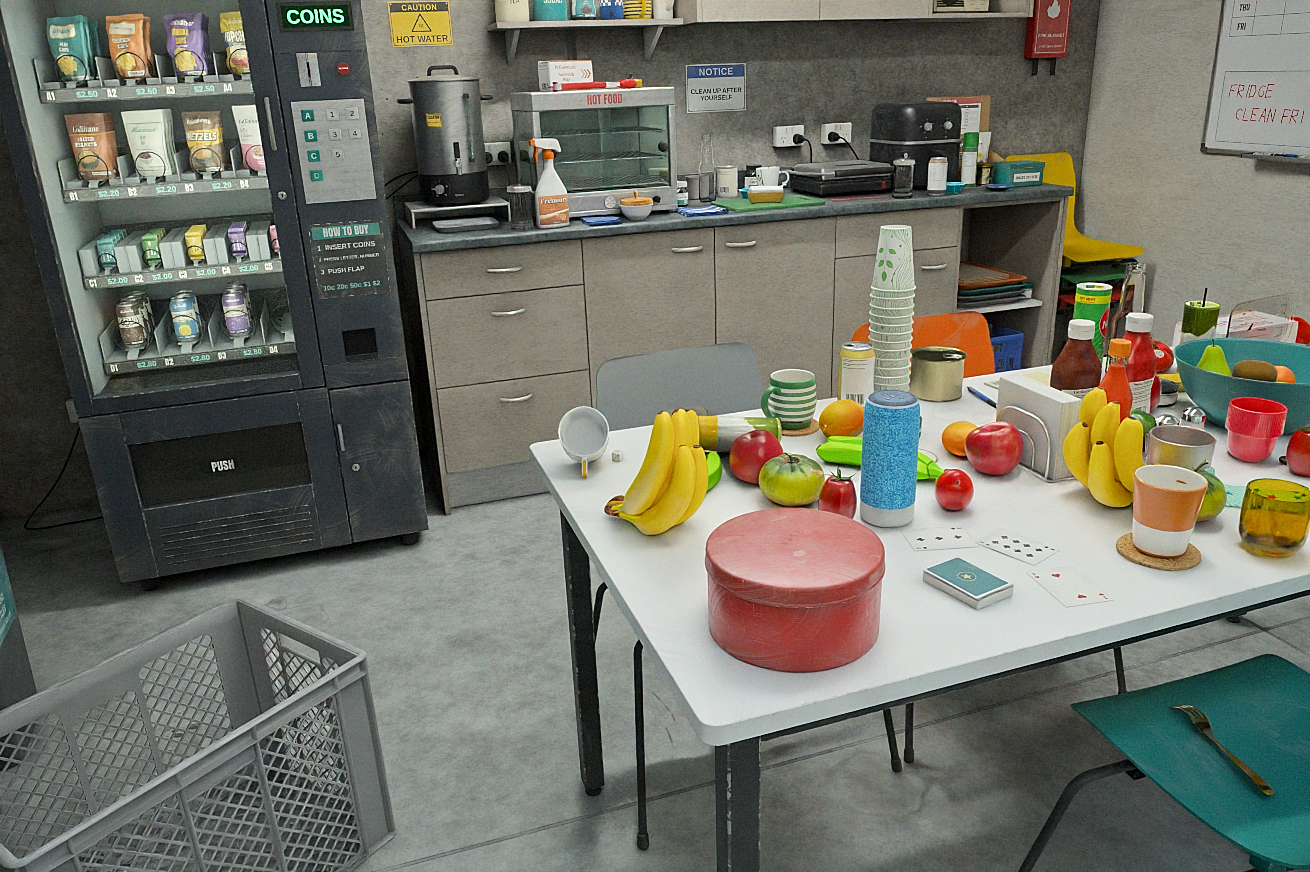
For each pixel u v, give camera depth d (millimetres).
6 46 2205
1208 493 1279
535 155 2916
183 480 2966
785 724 974
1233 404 1521
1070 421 1434
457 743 2072
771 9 3257
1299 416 1547
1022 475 1491
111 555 2975
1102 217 4169
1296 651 2271
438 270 2904
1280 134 3316
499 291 2985
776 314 3325
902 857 1727
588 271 3058
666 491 1302
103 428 2532
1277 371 1682
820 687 999
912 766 1952
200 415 2602
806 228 3257
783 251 3257
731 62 3575
